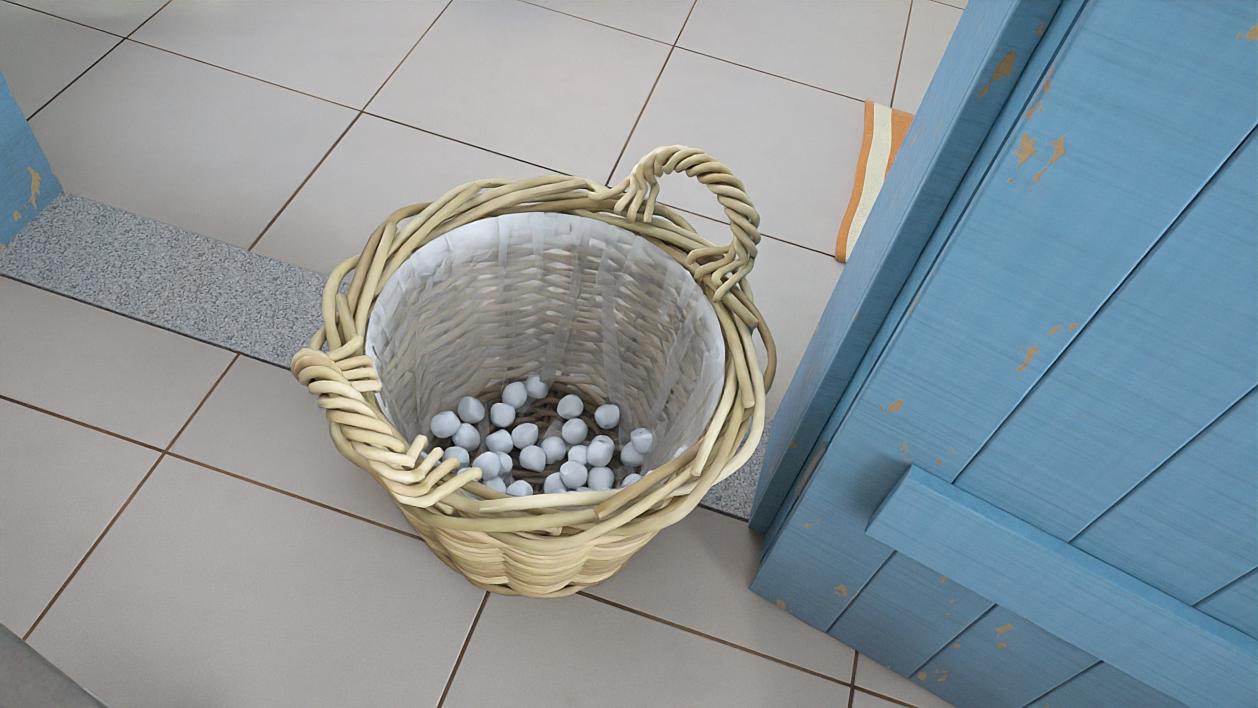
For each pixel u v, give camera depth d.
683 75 1.555
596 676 0.923
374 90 1.424
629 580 0.990
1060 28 0.490
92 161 1.254
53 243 1.160
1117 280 0.513
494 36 1.549
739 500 1.068
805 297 1.279
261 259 1.189
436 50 1.505
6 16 1.410
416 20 1.548
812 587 0.916
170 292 1.138
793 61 1.624
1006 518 0.689
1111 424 0.586
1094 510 0.647
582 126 1.439
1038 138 0.479
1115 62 0.435
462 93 1.448
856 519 0.797
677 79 1.546
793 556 0.892
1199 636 0.660
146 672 0.869
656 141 1.440
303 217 1.244
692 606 0.982
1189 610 0.662
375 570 0.958
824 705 0.936
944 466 0.693
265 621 0.912
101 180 1.235
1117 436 0.590
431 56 1.494
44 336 1.076
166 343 1.093
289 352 1.108
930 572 0.797
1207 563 0.629
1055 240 0.515
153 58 1.398
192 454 1.010
